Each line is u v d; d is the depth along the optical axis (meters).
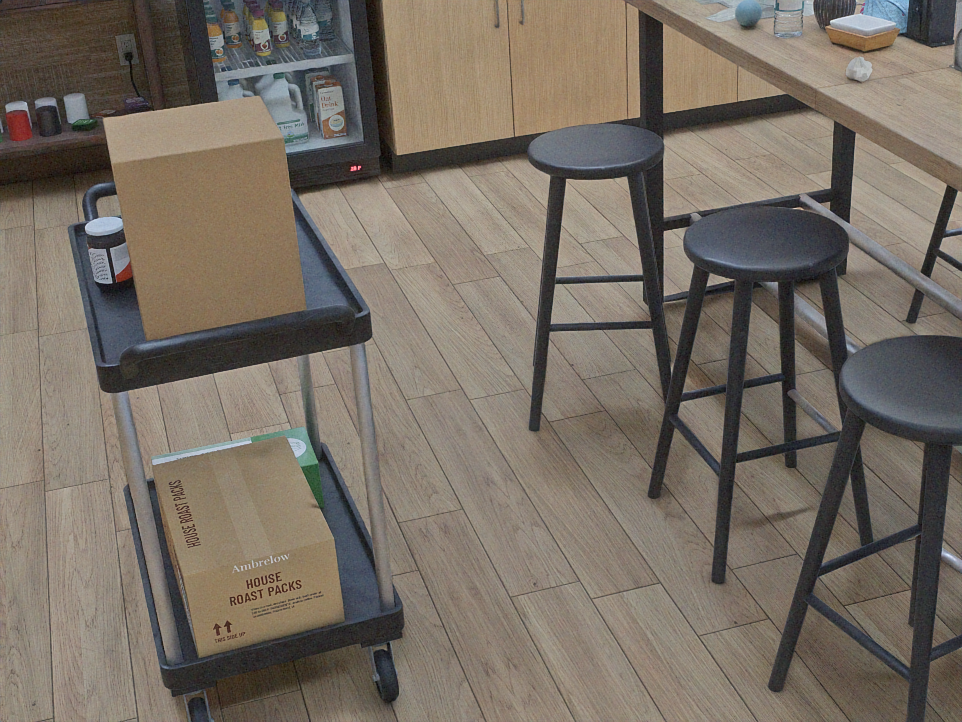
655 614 2.884
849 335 3.910
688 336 3.017
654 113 3.839
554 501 3.273
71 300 4.461
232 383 3.895
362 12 4.902
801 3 3.089
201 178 2.167
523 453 3.470
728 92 5.444
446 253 4.600
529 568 3.050
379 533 2.547
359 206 5.025
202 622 2.507
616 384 3.749
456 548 3.133
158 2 5.355
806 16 3.269
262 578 2.510
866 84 2.790
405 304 4.275
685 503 3.231
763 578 2.965
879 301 4.085
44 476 3.523
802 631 2.805
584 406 3.656
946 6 2.970
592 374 3.806
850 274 4.259
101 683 2.803
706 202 4.846
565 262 4.475
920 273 3.581
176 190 2.164
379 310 4.249
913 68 2.863
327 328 2.325
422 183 5.191
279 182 2.206
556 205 3.351
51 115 5.161
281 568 2.514
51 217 5.126
